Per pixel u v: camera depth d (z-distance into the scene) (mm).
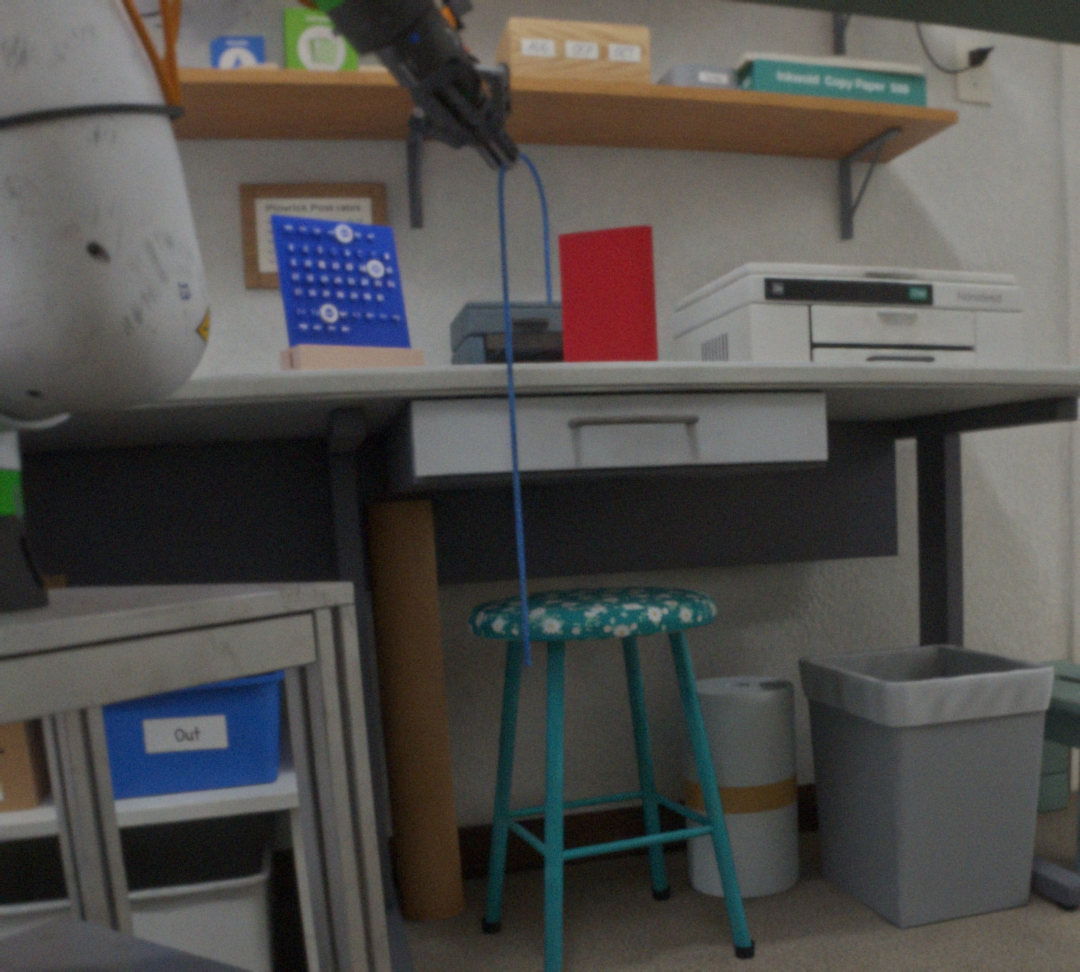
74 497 1507
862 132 1696
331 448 1379
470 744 1811
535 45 1497
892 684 1448
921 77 1635
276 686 1225
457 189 1671
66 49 559
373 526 1558
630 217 1758
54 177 572
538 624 1316
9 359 620
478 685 1801
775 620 1940
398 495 1645
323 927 852
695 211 1789
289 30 1501
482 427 1170
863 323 1497
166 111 614
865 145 1756
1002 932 1503
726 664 1925
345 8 958
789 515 1838
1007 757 1526
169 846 1554
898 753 1475
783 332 1470
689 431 1239
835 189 1855
